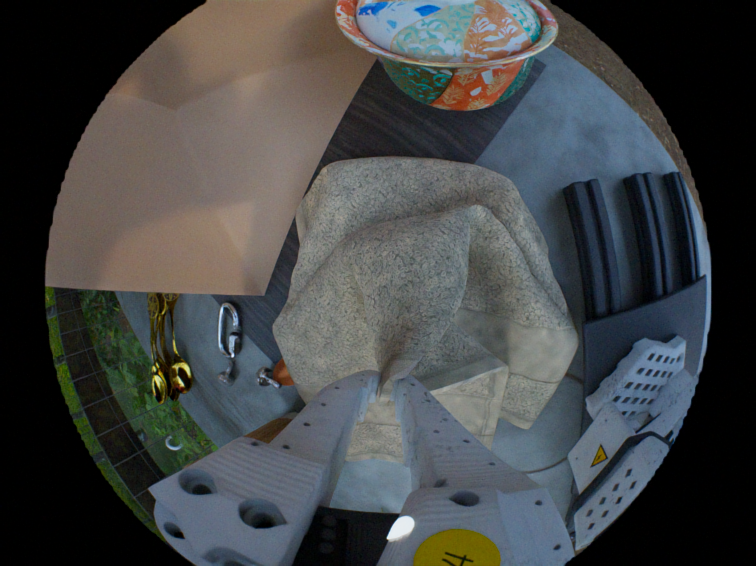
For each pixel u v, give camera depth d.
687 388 0.070
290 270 0.205
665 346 0.100
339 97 0.168
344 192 0.157
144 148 0.104
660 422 0.077
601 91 0.119
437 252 0.111
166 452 2.048
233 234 0.180
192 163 0.141
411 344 0.096
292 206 0.193
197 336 0.258
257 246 0.194
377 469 0.213
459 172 0.147
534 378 0.147
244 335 0.234
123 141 0.087
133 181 0.100
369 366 0.173
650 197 0.111
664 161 0.109
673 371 0.095
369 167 0.155
